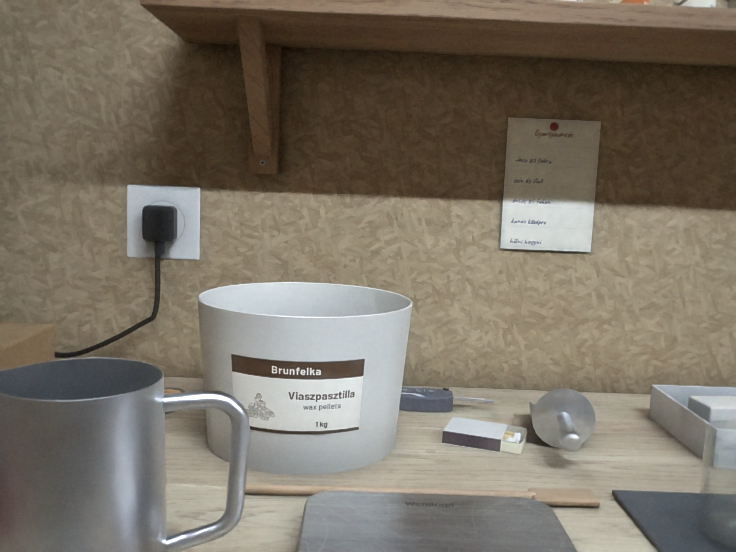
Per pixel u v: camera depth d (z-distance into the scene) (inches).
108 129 31.63
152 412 14.59
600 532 19.49
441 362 33.13
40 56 31.21
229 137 31.73
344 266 32.52
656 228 32.44
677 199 32.28
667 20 24.73
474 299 32.77
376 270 32.55
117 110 31.53
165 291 32.58
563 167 31.91
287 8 24.55
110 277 32.47
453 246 32.45
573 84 31.59
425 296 32.73
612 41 27.26
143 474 14.43
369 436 23.21
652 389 29.59
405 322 23.83
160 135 31.69
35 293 32.53
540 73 31.52
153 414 14.63
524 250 32.51
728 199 32.31
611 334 33.05
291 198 32.10
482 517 18.52
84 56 31.22
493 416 29.08
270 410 22.08
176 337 32.85
